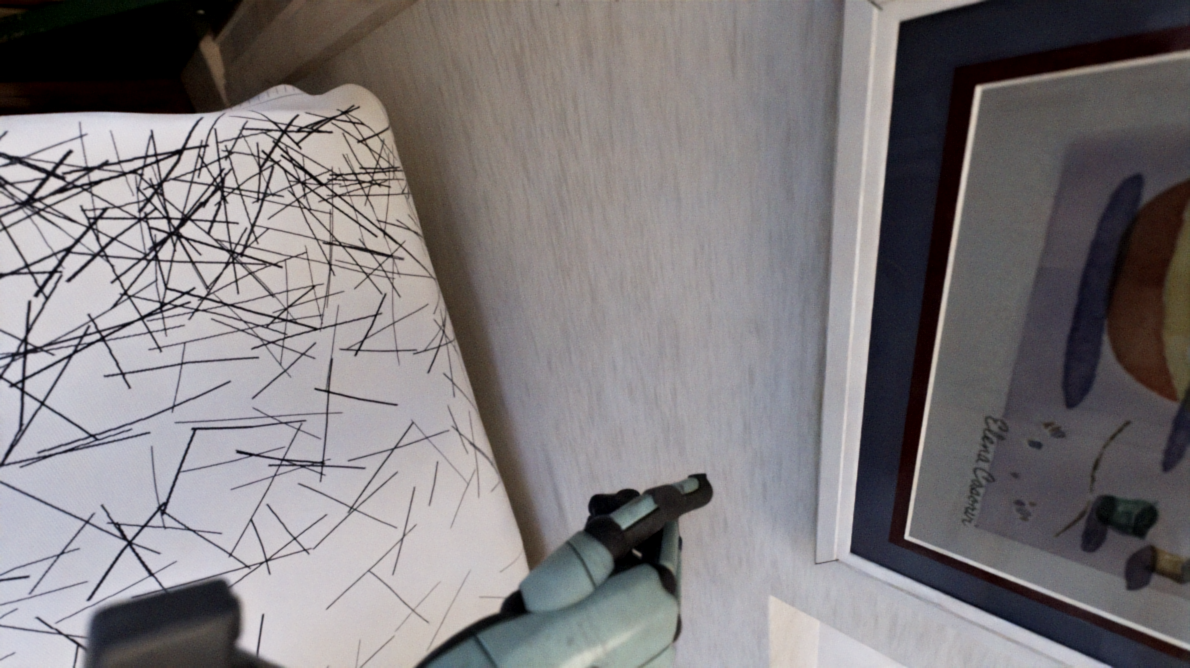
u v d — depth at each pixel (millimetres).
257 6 560
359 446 411
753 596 421
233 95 697
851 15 192
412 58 428
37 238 258
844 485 289
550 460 573
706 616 485
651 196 317
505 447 646
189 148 295
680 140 286
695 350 347
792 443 324
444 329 453
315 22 453
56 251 263
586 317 415
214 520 340
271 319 346
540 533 689
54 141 255
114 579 305
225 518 345
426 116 450
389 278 404
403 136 492
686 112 276
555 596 179
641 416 421
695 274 319
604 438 475
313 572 400
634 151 311
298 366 364
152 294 296
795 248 267
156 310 298
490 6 342
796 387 303
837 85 222
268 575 374
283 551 379
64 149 257
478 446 506
